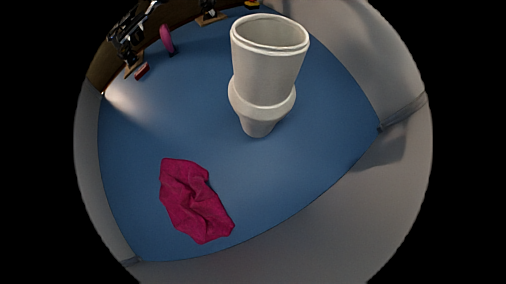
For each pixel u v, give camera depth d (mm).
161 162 371
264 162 382
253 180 371
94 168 287
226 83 432
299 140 397
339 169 380
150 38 1664
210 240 326
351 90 448
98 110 406
